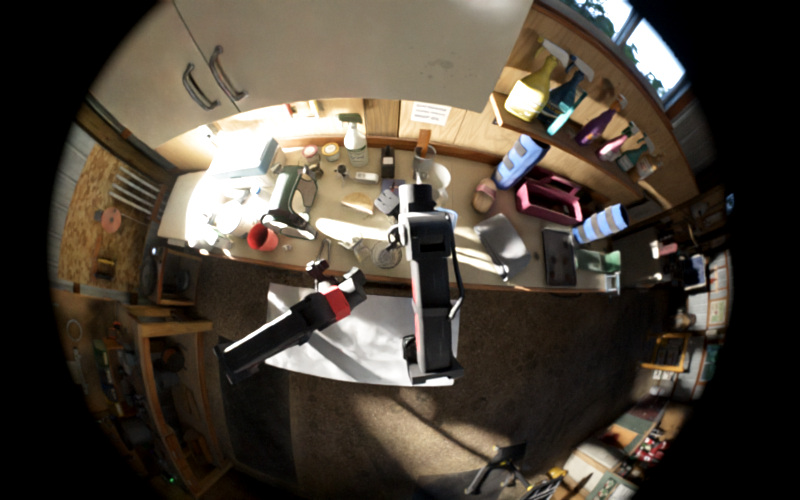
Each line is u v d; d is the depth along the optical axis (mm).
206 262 1544
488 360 1416
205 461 661
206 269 1527
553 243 759
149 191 942
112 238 551
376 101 597
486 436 1224
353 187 796
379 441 1226
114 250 582
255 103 292
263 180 727
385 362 676
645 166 329
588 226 667
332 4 119
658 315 1419
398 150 846
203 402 1005
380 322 711
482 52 182
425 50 200
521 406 1292
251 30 126
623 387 1185
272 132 742
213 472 617
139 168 706
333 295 388
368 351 685
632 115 249
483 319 1498
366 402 1323
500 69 202
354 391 1344
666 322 1358
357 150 707
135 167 668
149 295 892
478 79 234
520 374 1375
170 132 282
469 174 826
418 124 697
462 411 1304
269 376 1332
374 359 678
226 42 127
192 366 1071
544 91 317
